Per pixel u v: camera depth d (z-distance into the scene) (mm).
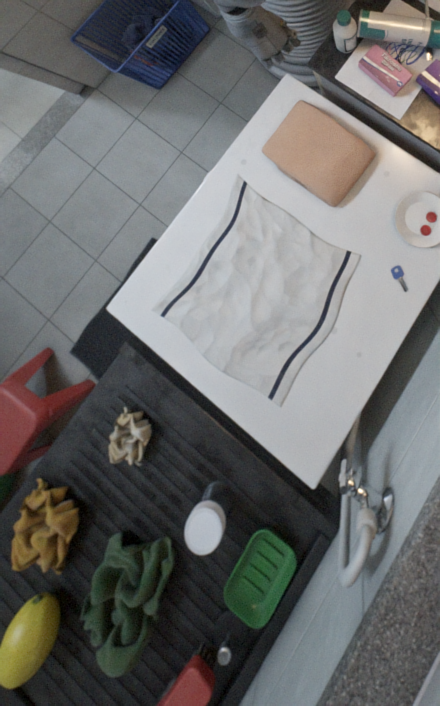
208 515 544
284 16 1146
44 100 1633
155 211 1506
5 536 593
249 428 588
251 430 587
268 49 891
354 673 364
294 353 611
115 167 1553
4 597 574
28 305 1434
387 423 643
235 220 664
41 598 548
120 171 1549
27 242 1490
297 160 647
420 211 652
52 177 1551
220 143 1565
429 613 374
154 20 1519
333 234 654
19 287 1450
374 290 631
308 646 464
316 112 668
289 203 669
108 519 593
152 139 1578
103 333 1398
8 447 1152
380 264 641
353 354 609
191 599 567
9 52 1226
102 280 1448
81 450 618
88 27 1426
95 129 1595
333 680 373
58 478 609
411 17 660
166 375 628
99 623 539
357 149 646
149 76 1510
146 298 638
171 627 559
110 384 640
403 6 734
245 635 548
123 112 1610
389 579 388
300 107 682
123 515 594
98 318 1411
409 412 596
